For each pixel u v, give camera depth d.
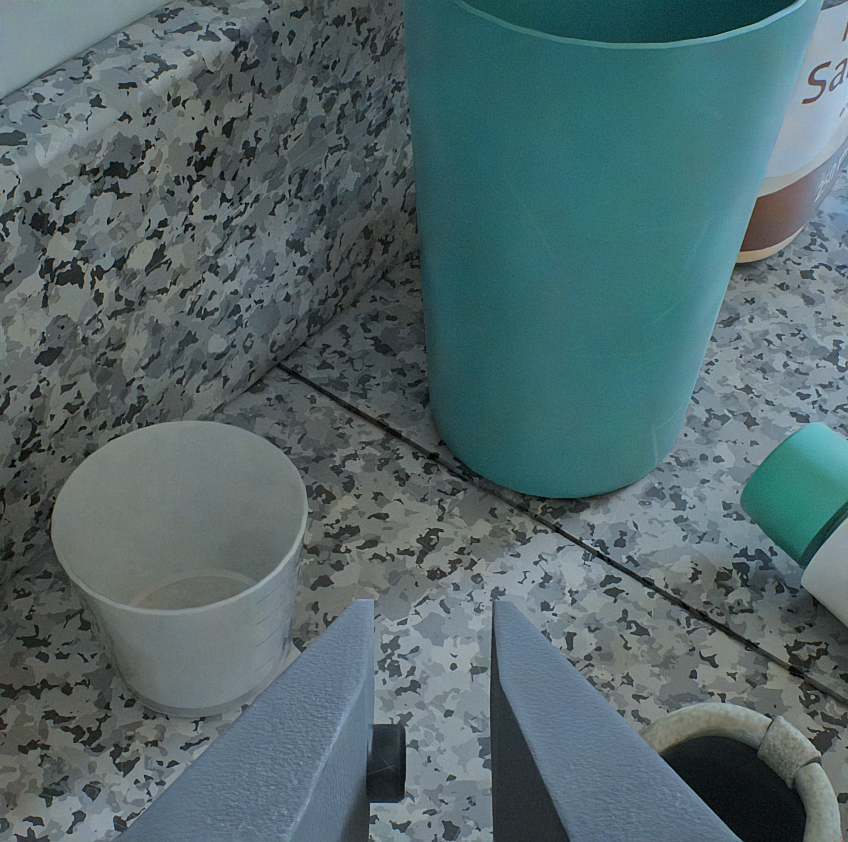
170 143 0.307
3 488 0.317
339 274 0.385
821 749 0.312
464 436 0.350
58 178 0.286
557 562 0.343
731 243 0.307
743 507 0.334
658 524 0.351
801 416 0.376
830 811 0.246
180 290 0.333
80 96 0.291
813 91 0.370
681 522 0.352
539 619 0.332
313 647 0.114
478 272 0.305
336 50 0.338
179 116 0.305
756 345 0.393
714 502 0.356
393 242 0.400
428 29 0.273
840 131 0.399
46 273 0.295
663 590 0.338
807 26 0.271
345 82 0.347
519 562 0.343
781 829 0.278
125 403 0.337
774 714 0.317
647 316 0.306
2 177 0.275
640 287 0.298
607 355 0.313
